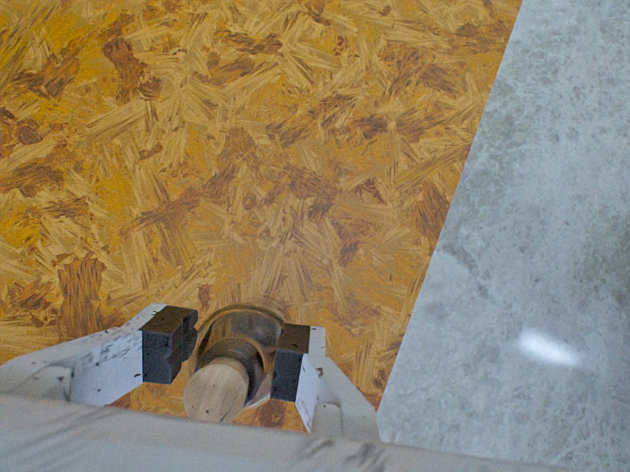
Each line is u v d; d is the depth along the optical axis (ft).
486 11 0.735
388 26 0.694
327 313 0.565
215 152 0.594
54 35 0.596
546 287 0.629
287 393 0.265
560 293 0.631
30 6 0.601
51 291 0.517
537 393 0.588
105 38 0.608
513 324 0.607
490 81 0.701
